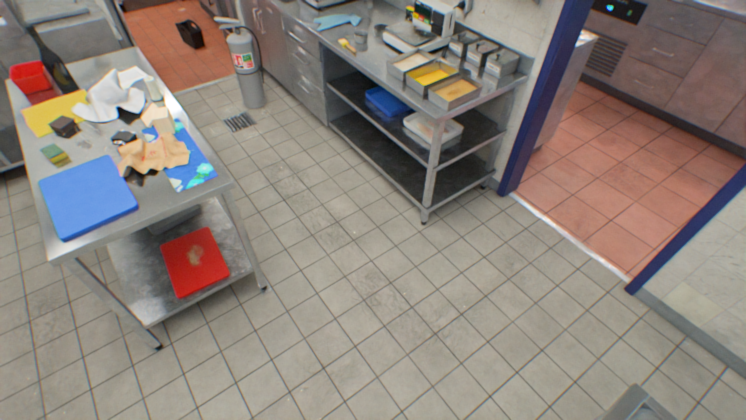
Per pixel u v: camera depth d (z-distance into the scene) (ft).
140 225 5.032
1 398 6.430
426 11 7.791
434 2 7.709
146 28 15.328
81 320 7.304
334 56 9.104
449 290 7.655
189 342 7.005
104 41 8.454
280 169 9.983
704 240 6.066
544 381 6.526
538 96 7.260
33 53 7.905
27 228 8.760
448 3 8.041
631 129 10.953
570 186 9.510
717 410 6.240
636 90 11.225
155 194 5.299
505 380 6.538
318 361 6.763
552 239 8.459
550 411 6.227
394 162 9.194
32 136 6.136
